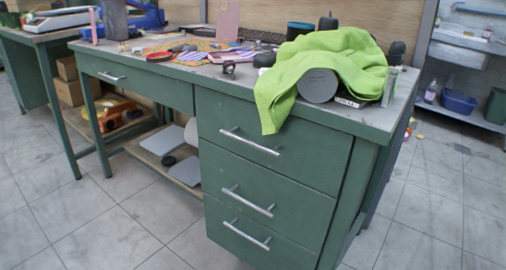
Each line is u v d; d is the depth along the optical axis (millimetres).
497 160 1852
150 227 1227
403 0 806
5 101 2492
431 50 2079
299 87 512
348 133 496
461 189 1532
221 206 843
